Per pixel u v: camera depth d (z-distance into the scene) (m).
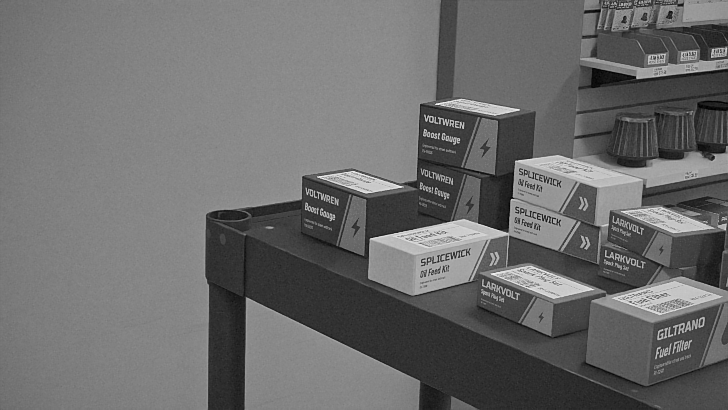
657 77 4.484
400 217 1.588
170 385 3.568
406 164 3.903
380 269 1.479
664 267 1.470
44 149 3.201
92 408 3.437
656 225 1.481
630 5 4.185
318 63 3.634
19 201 3.191
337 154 3.741
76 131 3.242
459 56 3.842
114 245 3.373
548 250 1.626
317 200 1.621
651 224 1.485
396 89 3.820
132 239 3.401
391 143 3.852
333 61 3.663
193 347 3.586
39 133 3.184
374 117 3.793
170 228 3.462
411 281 1.444
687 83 4.565
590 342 1.272
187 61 3.386
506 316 1.390
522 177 1.654
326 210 1.611
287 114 3.609
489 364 1.308
